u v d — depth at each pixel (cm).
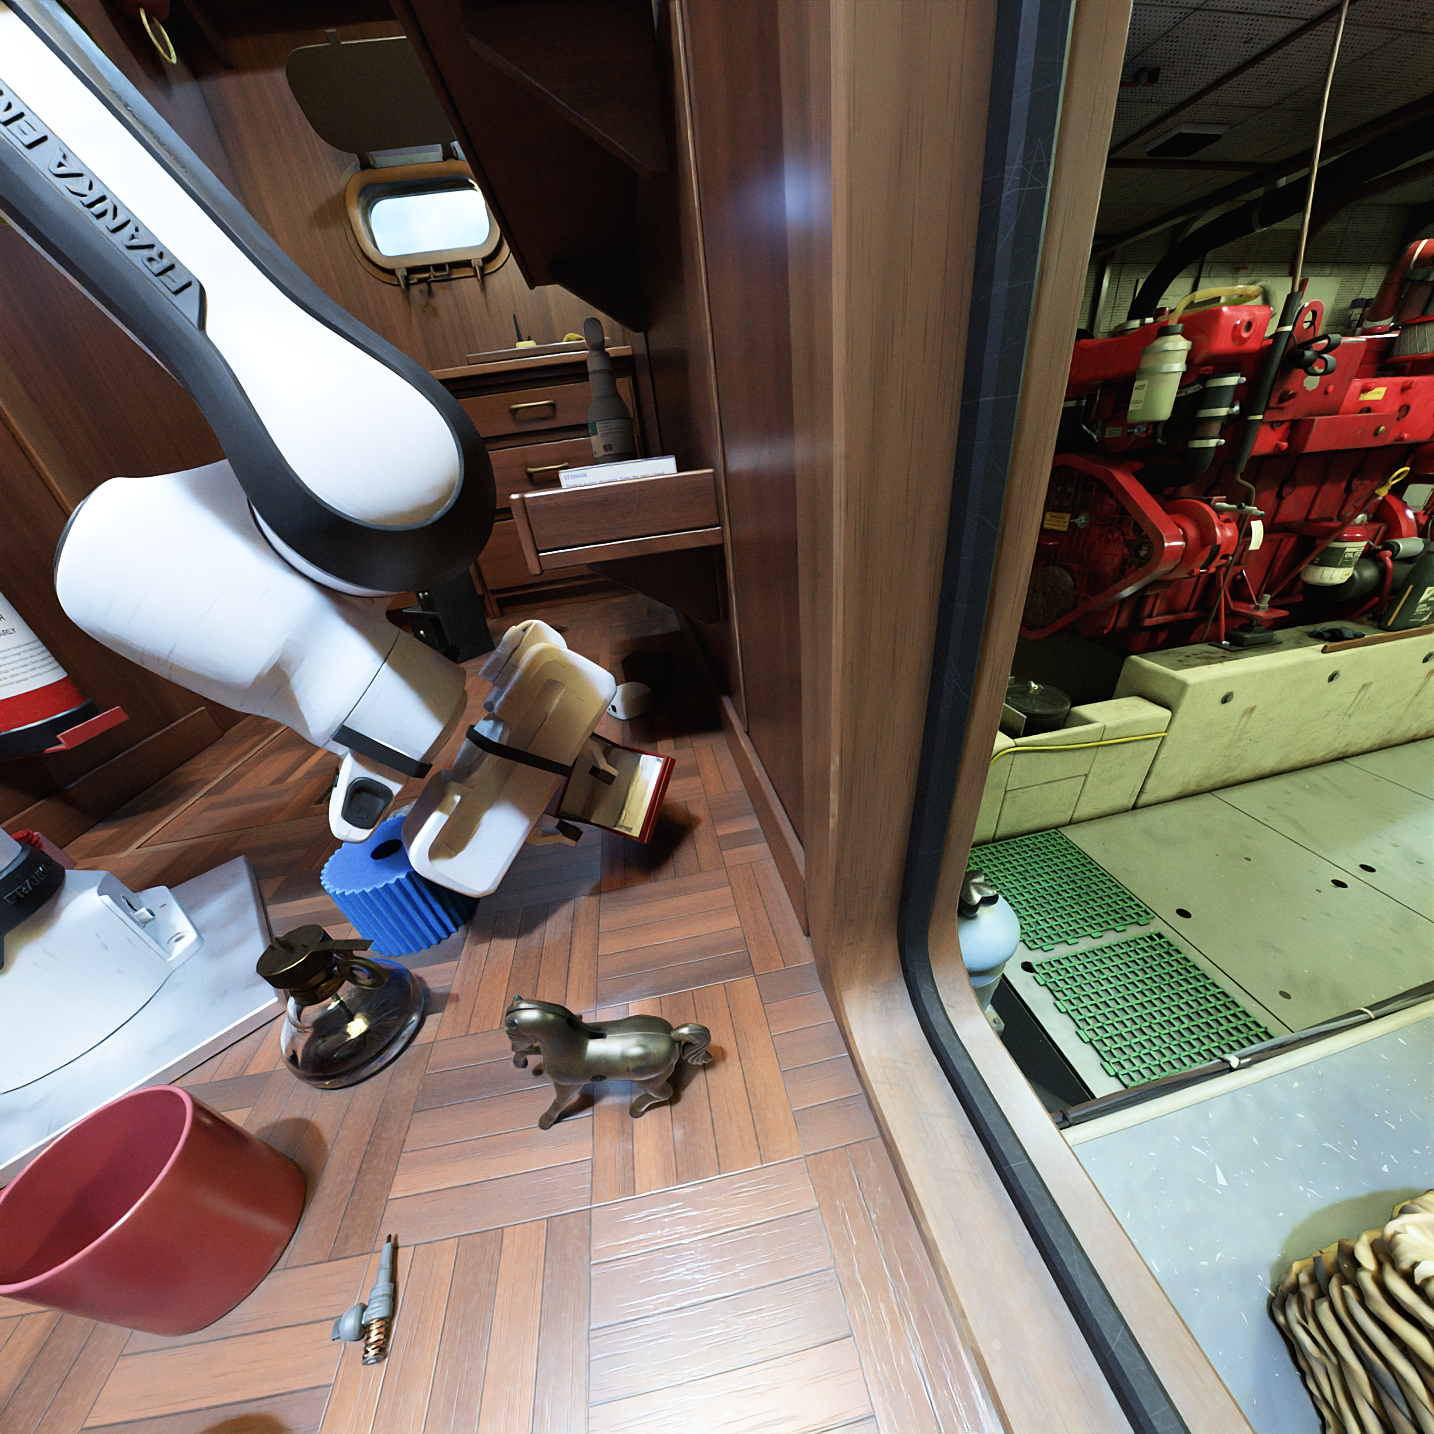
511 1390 19.6
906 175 12.9
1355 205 240.5
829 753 23.7
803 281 16.1
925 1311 20.4
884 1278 21.5
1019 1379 17.5
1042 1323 18.7
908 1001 30.8
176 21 100.7
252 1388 20.0
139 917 40.0
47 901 32.9
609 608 140.8
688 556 52.0
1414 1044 41.5
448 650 31.9
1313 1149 36.6
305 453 17.1
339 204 122.0
